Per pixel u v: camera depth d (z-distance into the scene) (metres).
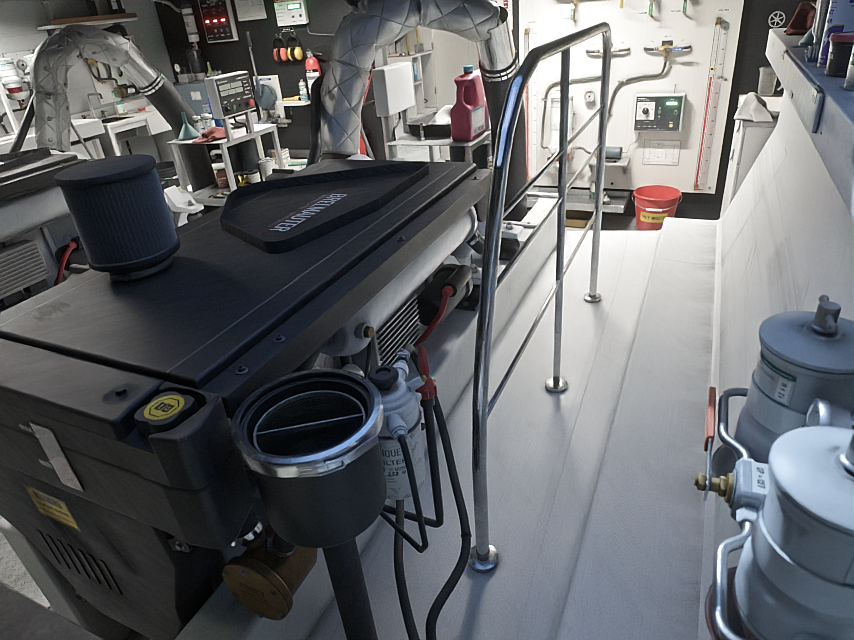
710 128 3.408
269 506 0.725
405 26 2.017
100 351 0.838
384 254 1.113
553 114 3.599
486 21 2.078
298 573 0.947
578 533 1.274
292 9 4.140
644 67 3.401
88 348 0.849
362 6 1.403
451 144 2.488
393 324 1.487
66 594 1.301
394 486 0.890
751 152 2.465
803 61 1.345
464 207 1.417
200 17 4.555
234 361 0.812
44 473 0.870
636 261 2.496
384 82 2.475
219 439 0.722
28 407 0.775
